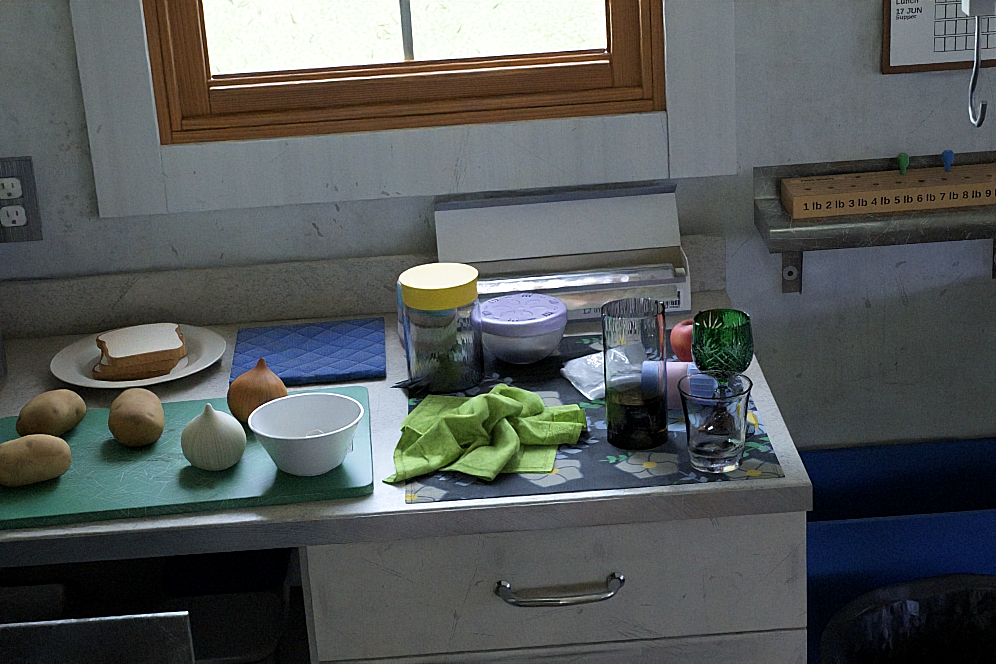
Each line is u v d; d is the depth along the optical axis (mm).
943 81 2587
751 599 2130
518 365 2423
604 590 2120
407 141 2576
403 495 2084
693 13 2526
